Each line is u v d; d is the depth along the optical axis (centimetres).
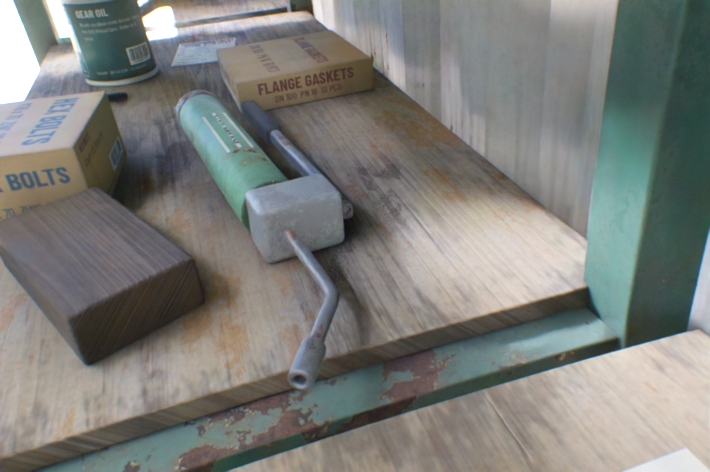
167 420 38.9
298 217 49.0
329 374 41.2
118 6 94.0
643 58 34.4
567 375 37.5
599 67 53.7
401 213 55.8
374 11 114.5
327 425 38.4
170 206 61.2
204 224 57.4
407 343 42.0
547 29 63.2
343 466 33.4
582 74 59.4
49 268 45.0
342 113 79.4
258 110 71.8
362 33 119.2
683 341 39.2
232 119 66.5
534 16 63.7
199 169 68.2
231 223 57.1
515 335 43.4
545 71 65.3
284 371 40.0
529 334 43.4
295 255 50.6
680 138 35.1
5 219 52.2
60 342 44.7
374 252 50.7
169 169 68.9
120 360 42.4
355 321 43.4
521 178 73.4
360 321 43.4
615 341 42.6
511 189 57.8
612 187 39.4
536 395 36.4
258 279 48.9
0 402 40.3
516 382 37.3
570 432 34.0
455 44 85.1
